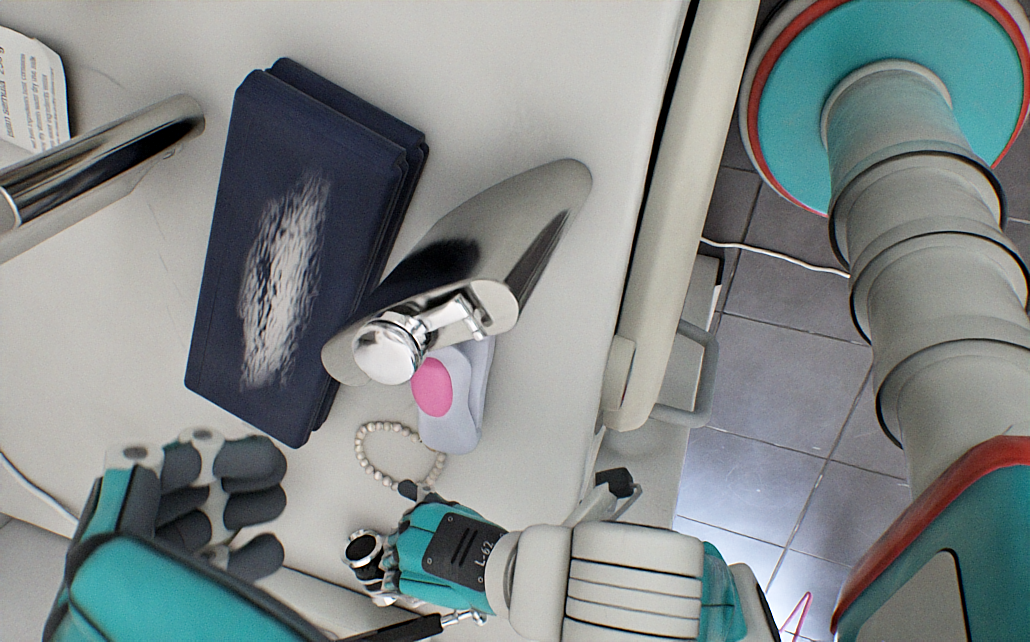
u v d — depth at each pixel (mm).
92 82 412
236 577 97
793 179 1137
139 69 396
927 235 617
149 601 91
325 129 330
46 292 529
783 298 1411
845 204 776
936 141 740
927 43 984
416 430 479
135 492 114
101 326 529
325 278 374
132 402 568
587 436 436
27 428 641
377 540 543
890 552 403
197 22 369
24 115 427
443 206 380
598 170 342
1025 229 1207
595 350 398
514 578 346
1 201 286
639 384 621
